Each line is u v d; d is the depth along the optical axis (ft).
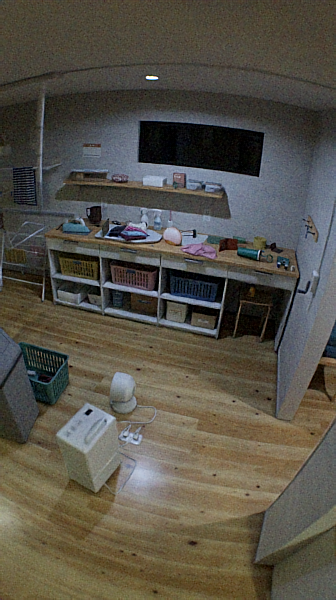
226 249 9.907
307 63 2.580
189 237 10.556
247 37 2.116
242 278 9.378
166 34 2.297
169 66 4.324
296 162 8.977
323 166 7.215
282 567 3.971
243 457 6.952
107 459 5.918
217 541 5.045
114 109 9.500
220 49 2.774
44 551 4.388
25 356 8.767
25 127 10.444
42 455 6.576
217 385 8.968
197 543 5.012
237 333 11.066
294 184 9.347
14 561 4.059
